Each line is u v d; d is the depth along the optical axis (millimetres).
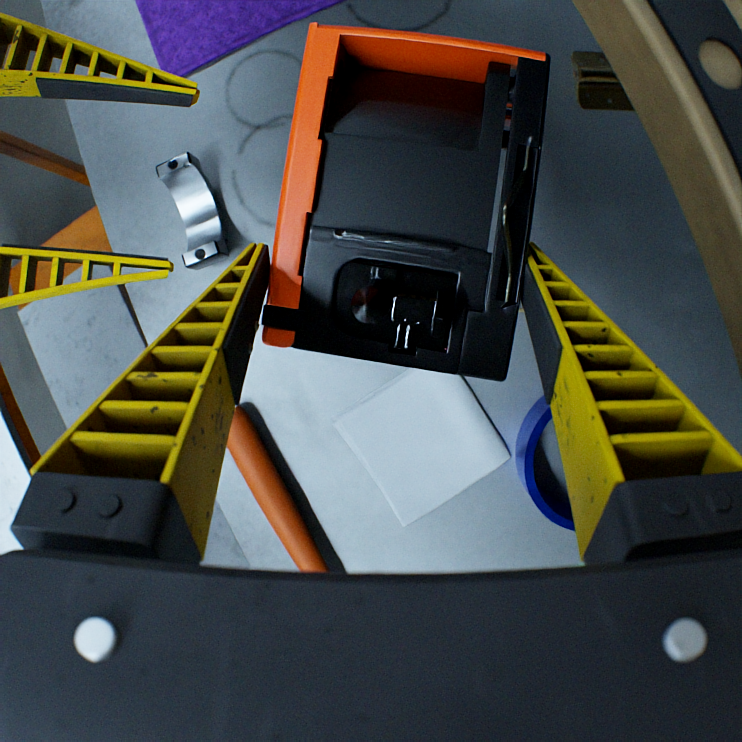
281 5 507
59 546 85
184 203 513
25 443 598
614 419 105
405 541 540
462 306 156
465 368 157
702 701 53
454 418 522
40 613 64
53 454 96
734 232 76
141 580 69
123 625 64
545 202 511
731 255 80
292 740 54
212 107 523
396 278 155
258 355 537
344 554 545
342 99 157
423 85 162
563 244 512
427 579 70
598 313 130
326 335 161
